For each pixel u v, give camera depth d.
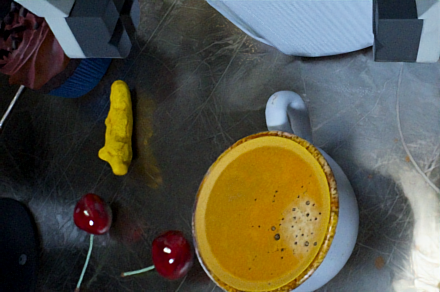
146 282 0.251
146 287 0.249
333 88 0.262
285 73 0.280
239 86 0.290
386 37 0.114
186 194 0.268
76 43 0.117
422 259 0.202
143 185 0.284
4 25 0.336
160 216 0.268
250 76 0.290
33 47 0.300
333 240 0.177
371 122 0.244
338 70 0.267
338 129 0.250
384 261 0.208
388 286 0.202
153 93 0.317
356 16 0.240
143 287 0.250
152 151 0.294
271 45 0.294
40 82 0.308
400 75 0.250
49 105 0.360
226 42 0.311
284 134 0.206
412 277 0.199
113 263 0.266
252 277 0.182
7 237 0.305
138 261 0.260
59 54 0.305
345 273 0.212
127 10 0.126
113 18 0.117
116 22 0.118
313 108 0.262
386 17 0.110
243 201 0.200
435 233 0.205
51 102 0.361
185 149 0.284
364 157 0.236
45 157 0.334
